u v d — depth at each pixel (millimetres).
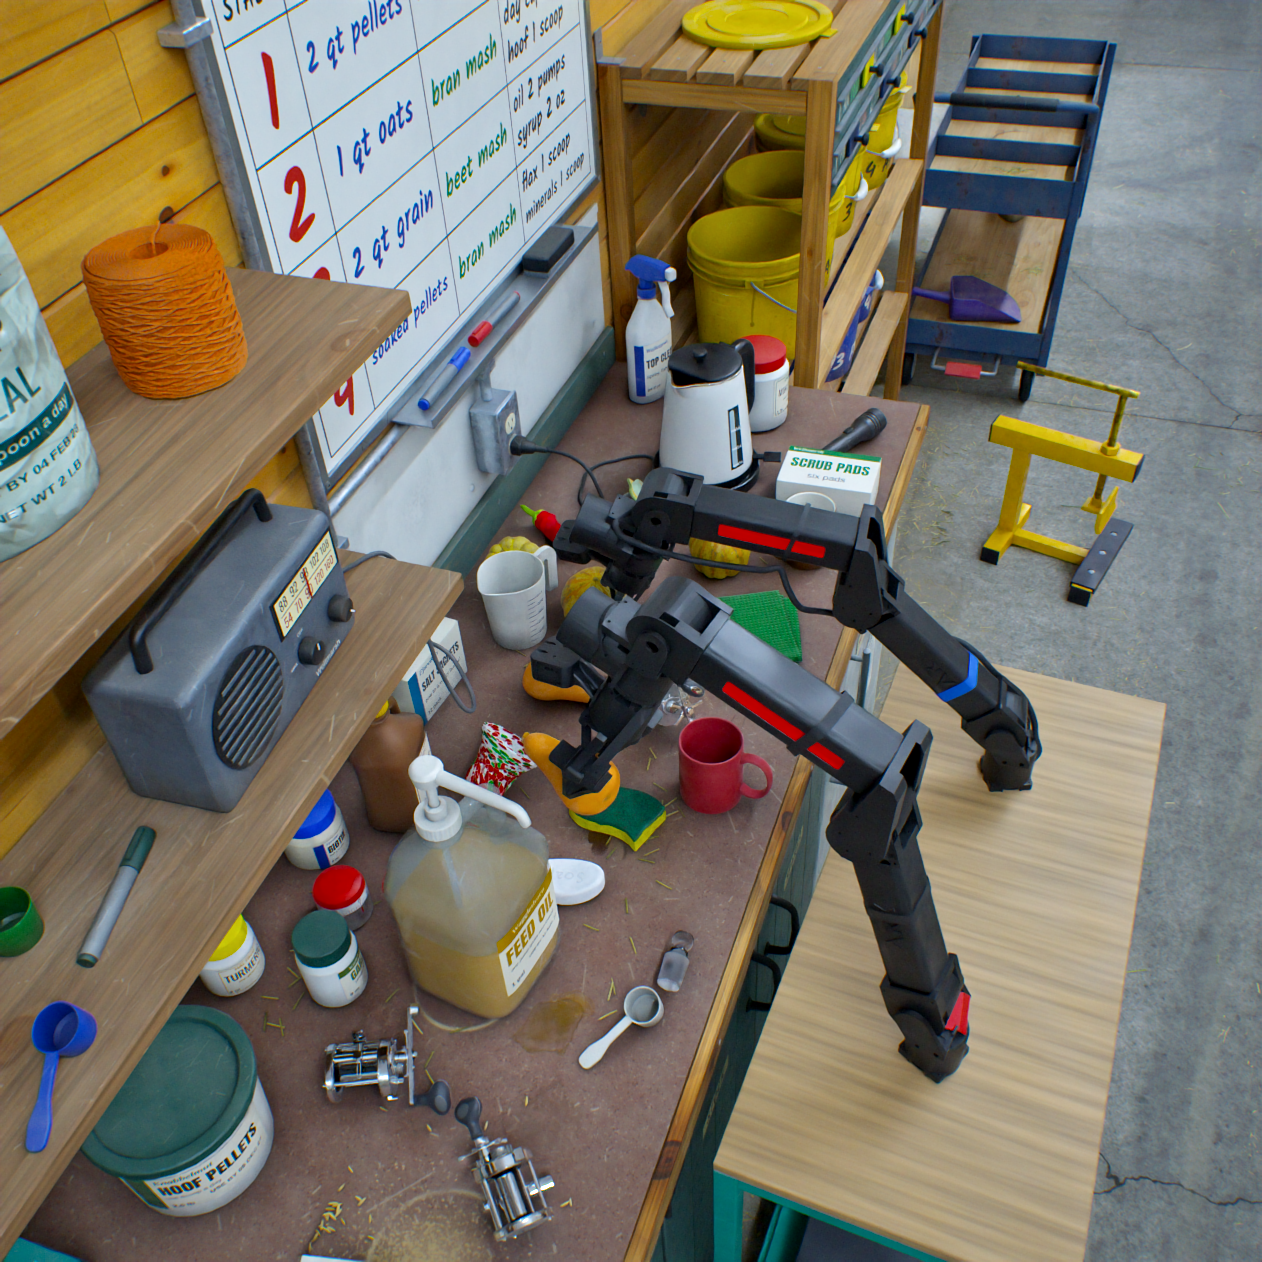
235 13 1184
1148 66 5782
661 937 1439
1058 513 3396
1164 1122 2150
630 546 1454
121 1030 999
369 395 1561
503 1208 1207
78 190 1062
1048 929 1427
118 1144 1158
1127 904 1445
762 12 2162
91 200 1079
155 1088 1197
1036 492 3470
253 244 1256
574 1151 1260
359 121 1417
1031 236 4096
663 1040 1344
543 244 1893
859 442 2144
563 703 1725
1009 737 1492
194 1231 1223
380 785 1508
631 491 2022
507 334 1755
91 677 1066
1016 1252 1173
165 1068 1212
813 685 1075
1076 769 1597
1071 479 3504
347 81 1379
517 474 2045
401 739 1477
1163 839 2585
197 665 1069
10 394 847
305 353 1082
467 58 1621
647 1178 1236
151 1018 1007
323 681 1282
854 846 1100
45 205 1032
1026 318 3711
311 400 1042
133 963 1045
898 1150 1250
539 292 1831
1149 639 3019
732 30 2096
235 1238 1216
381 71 1438
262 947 1460
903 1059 1321
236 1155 1201
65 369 1090
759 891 1478
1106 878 1473
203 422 1010
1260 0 6363
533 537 2002
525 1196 1189
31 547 898
